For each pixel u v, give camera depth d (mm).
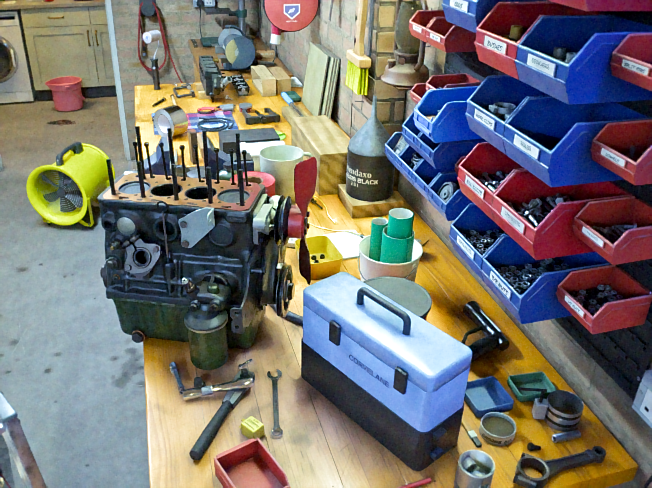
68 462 2205
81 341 2806
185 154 2441
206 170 1228
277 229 1265
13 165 4570
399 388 1065
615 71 921
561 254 1089
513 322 1538
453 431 1138
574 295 1121
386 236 1501
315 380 1288
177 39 4364
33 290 3151
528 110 1096
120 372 2633
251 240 1279
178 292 1334
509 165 1321
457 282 1677
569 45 1055
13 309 3003
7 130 5236
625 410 1169
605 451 1142
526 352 1424
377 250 1571
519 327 1513
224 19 4384
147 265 1295
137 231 1296
